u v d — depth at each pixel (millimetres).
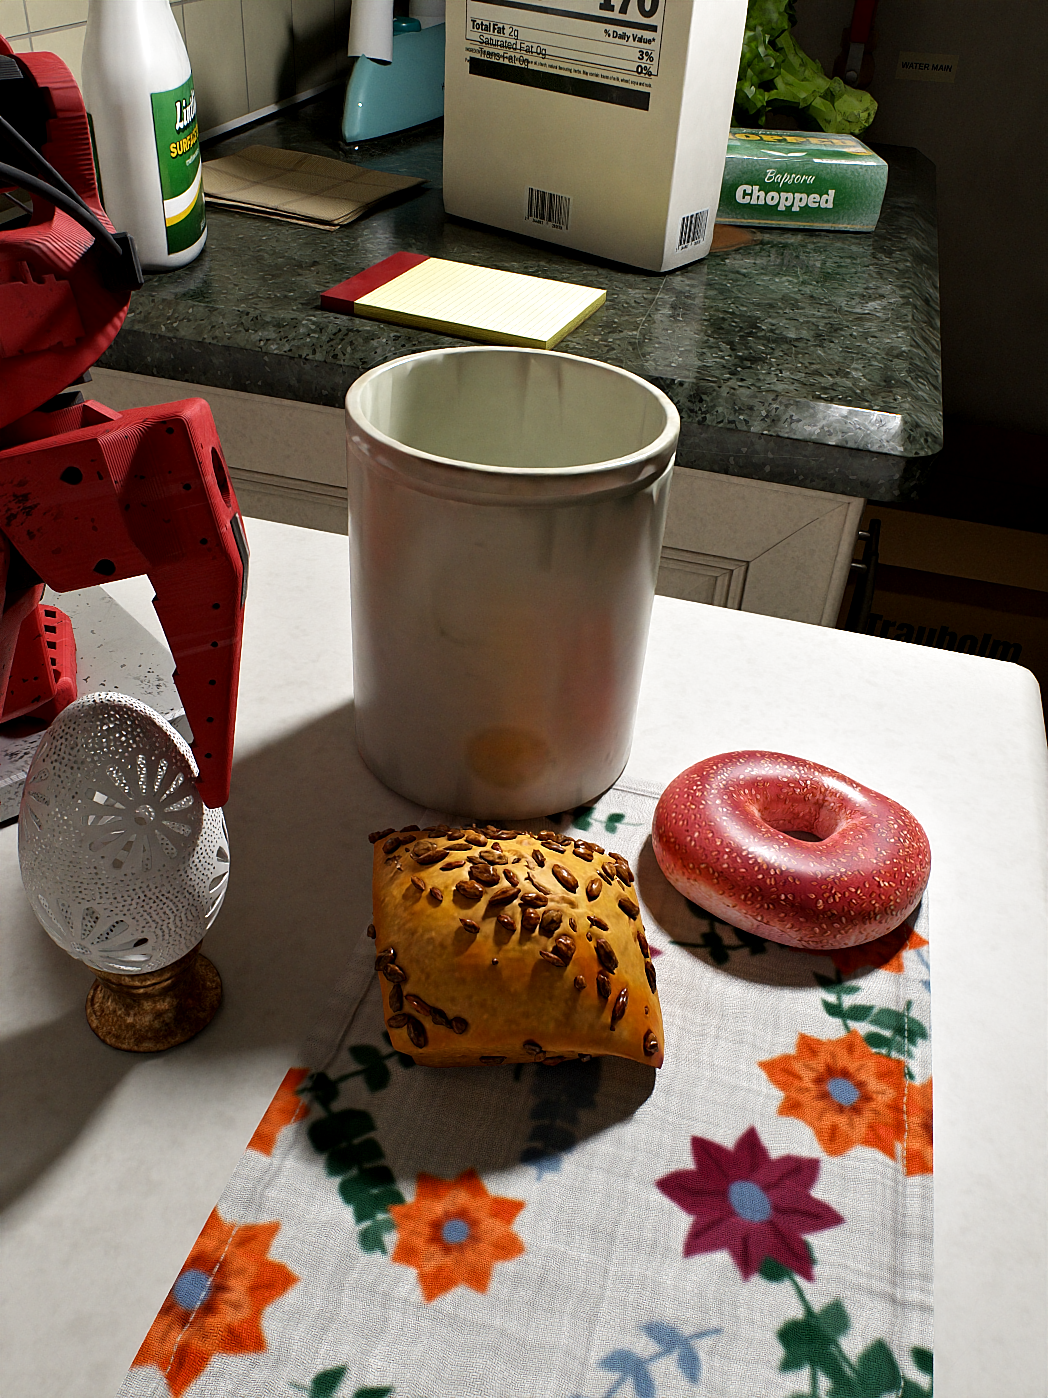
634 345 677
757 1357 290
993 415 1678
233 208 845
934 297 818
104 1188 316
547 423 457
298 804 440
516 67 773
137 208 697
